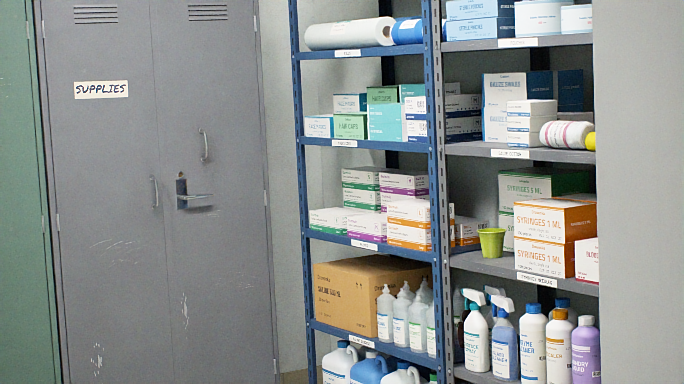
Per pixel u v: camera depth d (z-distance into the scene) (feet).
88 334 13.635
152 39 13.791
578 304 12.561
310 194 16.924
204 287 14.397
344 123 13.533
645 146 4.257
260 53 14.588
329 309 14.299
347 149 16.323
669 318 4.243
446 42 11.632
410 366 13.229
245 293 14.710
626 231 4.384
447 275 11.996
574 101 11.731
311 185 16.922
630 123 4.310
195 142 14.195
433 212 12.095
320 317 14.511
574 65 12.237
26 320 13.228
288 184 16.715
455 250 12.369
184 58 14.039
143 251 13.931
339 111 14.438
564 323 10.780
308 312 14.637
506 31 11.062
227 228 14.510
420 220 12.420
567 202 10.836
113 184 13.670
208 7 14.161
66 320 13.481
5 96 12.923
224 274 14.533
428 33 11.851
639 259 4.341
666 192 4.193
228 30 14.326
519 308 13.427
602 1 4.369
